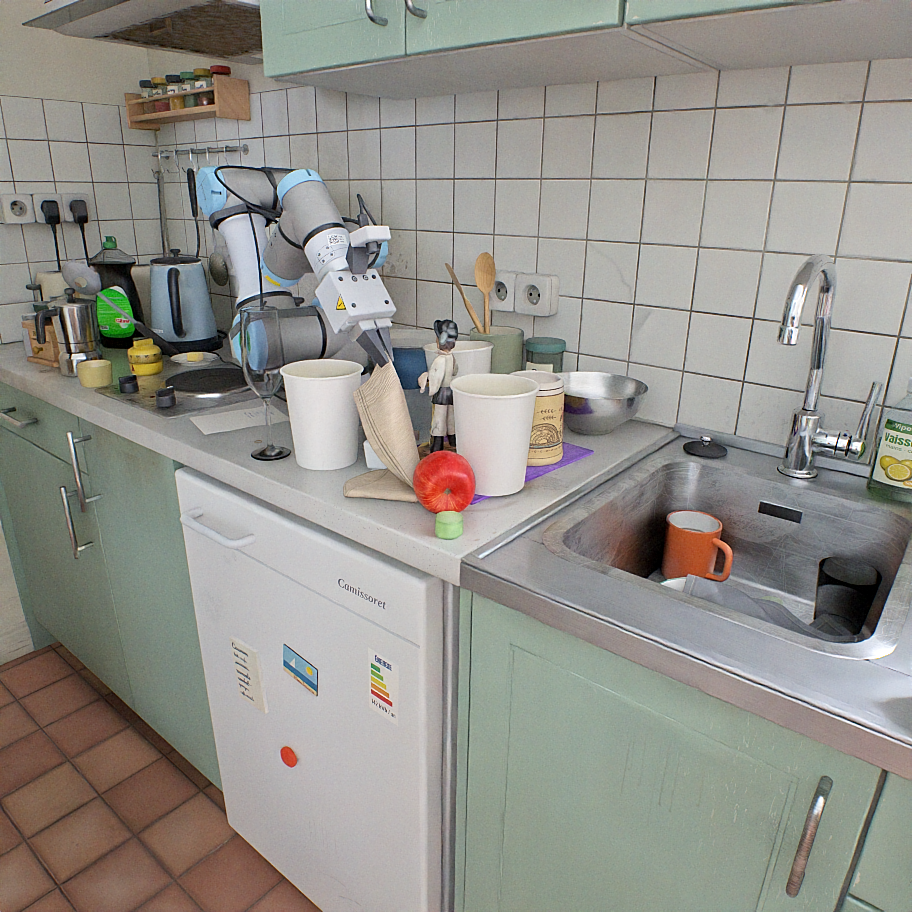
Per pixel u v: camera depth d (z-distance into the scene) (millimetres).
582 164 1151
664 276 1115
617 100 1085
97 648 1666
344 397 932
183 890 1302
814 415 955
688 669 595
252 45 1399
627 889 741
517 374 1011
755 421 1085
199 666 1300
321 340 1080
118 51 1800
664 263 1109
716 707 610
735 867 643
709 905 675
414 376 1344
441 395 970
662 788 673
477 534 790
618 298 1176
